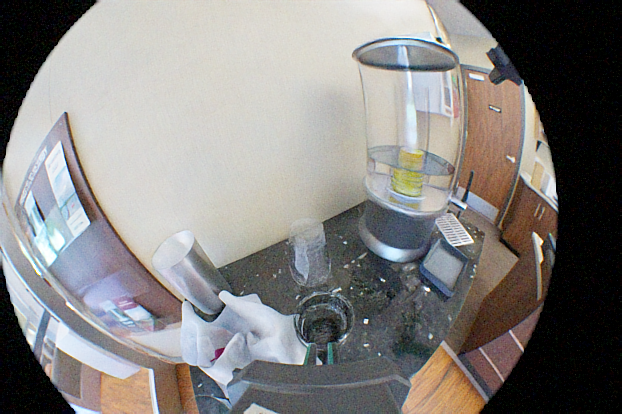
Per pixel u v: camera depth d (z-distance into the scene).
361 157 0.450
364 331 0.206
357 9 0.155
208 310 0.284
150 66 0.143
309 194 0.439
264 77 0.249
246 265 0.404
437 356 0.372
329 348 0.108
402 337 0.166
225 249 0.418
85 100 0.090
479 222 0.930
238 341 0.197
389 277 0.275
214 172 0.315
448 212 0.348
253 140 0.314
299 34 0.205
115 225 0.255
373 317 0.221
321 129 0.357
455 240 0.261
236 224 0.396
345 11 0.163
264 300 0.310
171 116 0.222
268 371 0.067
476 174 0.934
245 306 0.241
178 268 0.212
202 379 0.168
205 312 0.293
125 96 0.150
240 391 0.056
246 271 0.387
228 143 0.297
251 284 0.351
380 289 0.261
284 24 0.181
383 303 0.235
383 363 0.053
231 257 0.439
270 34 0.192
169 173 0.274
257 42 0.197
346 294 0.278
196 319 0.195
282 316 0.212
